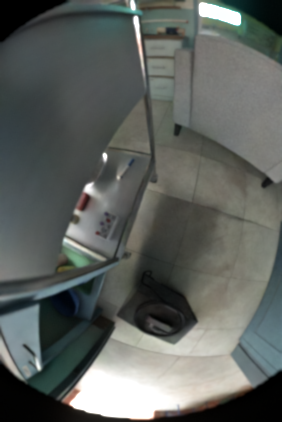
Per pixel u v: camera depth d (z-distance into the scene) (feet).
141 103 3.868
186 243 2.336
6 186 0.229
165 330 1.032
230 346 1.264
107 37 0.228
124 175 1.990
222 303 1.817
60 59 0.173
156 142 3.148
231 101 1.373
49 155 0.362
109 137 0.690
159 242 2.405
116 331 1.849
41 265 0.417
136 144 3.197
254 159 1.998
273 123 1.088
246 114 1.376
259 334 0.880
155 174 2.392
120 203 1.854
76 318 1.571
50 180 0.404
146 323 1.158
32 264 0.365
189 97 1.825
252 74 0.692
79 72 0.281
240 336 1.330
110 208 1.848
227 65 0.831
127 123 3.534
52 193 0.432
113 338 1.777
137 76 0.645
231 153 2.830
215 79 1.191
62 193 0.488
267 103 0.909
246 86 0.946
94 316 1.695
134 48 0.422
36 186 0.347
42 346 0.532
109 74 0.423
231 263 2.072
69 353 0.679
